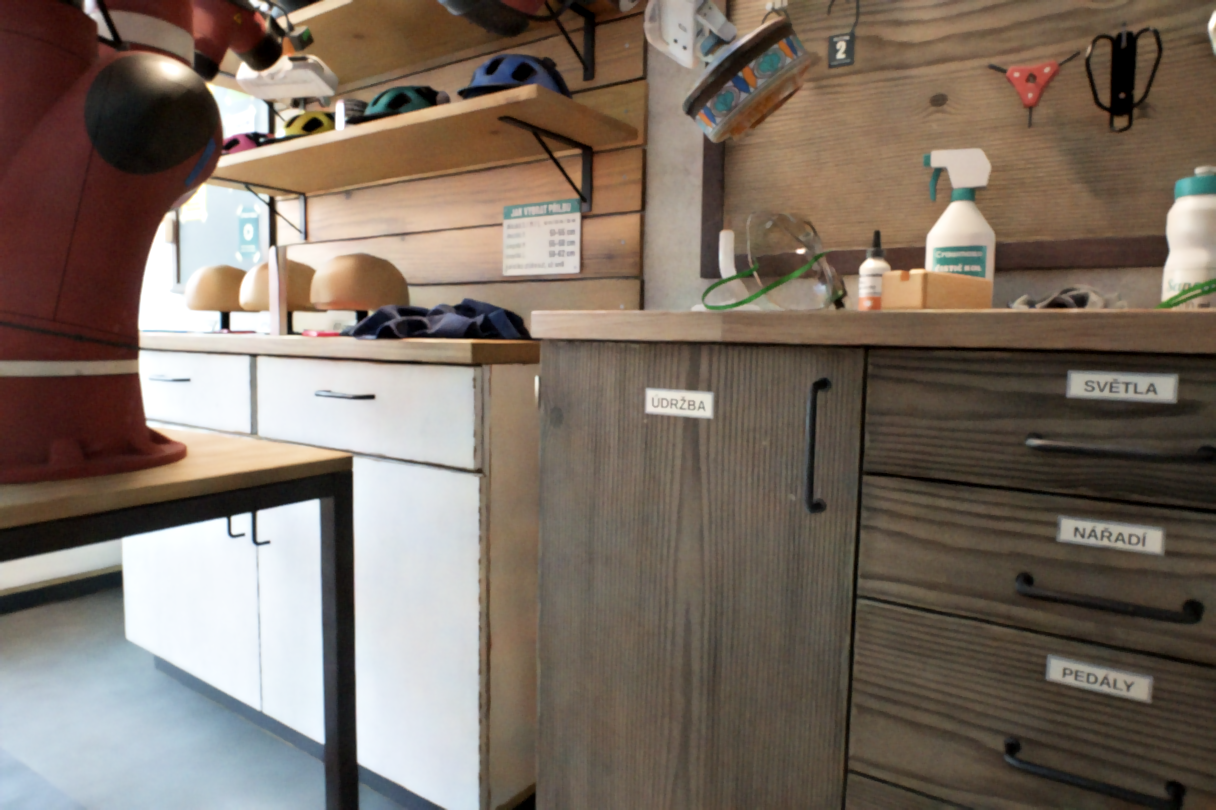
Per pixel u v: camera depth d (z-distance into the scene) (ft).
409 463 4.046
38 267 1.949
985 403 2.302
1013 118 3.556
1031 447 2.141
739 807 2.854
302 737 5.073
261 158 5.400
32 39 1.982
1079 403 2.161
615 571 3.121
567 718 3.311
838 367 2.553
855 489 2.542
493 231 5.482
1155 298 3.344
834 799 2.640
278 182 6.260
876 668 2.533
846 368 2.538
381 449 4.125
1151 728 2.099
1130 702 2.125
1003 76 3.569
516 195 5.338
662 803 3.052
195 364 5.211
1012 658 2.295
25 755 4.918
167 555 5.610
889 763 2.524
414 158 5.343
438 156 5.273
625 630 3.109
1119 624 2.132
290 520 4.663
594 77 4.904
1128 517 2.107
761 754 2.791
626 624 3.104
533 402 4.009
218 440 2.703
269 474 2.202
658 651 3.023
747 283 4.453
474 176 5.556
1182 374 2.019
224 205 7.538
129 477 1.986
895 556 2.479
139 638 5.966
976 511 2.332
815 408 2.486
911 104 3.811
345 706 2.491
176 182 2.203
